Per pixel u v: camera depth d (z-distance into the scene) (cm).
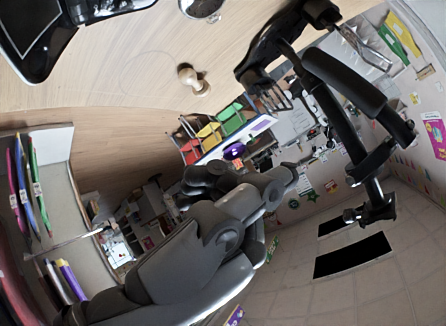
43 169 106.9
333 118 20.3
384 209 17.3
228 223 7.2
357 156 19.3
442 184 96.5
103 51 11.8
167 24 13.2
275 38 21.2
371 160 16.0
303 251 296.5
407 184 213.3
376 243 169.6
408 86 103.5
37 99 10.1
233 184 11.6
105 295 5.6
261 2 14.6
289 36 21.7
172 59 18.6
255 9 15.6
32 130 73.0
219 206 8.1
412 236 127.3
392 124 12.3
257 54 23.8
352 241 223.8
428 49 45.5
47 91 10.5
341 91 16.0
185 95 27.9
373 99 12.9
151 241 474.5
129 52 14.0
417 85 86.9
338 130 20.5
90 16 6.9
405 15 45.0
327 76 16.3
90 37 9.5
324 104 20.5
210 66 23.8
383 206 17.4
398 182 255.6
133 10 8.8
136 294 5.7
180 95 27.2
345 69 14.4
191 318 6.0
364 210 21.2
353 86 14.2
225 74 27.8
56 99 12.3
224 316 217.3
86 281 97.0
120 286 6.4
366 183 19.5
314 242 302.4
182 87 25.4
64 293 49.8
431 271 65.8
